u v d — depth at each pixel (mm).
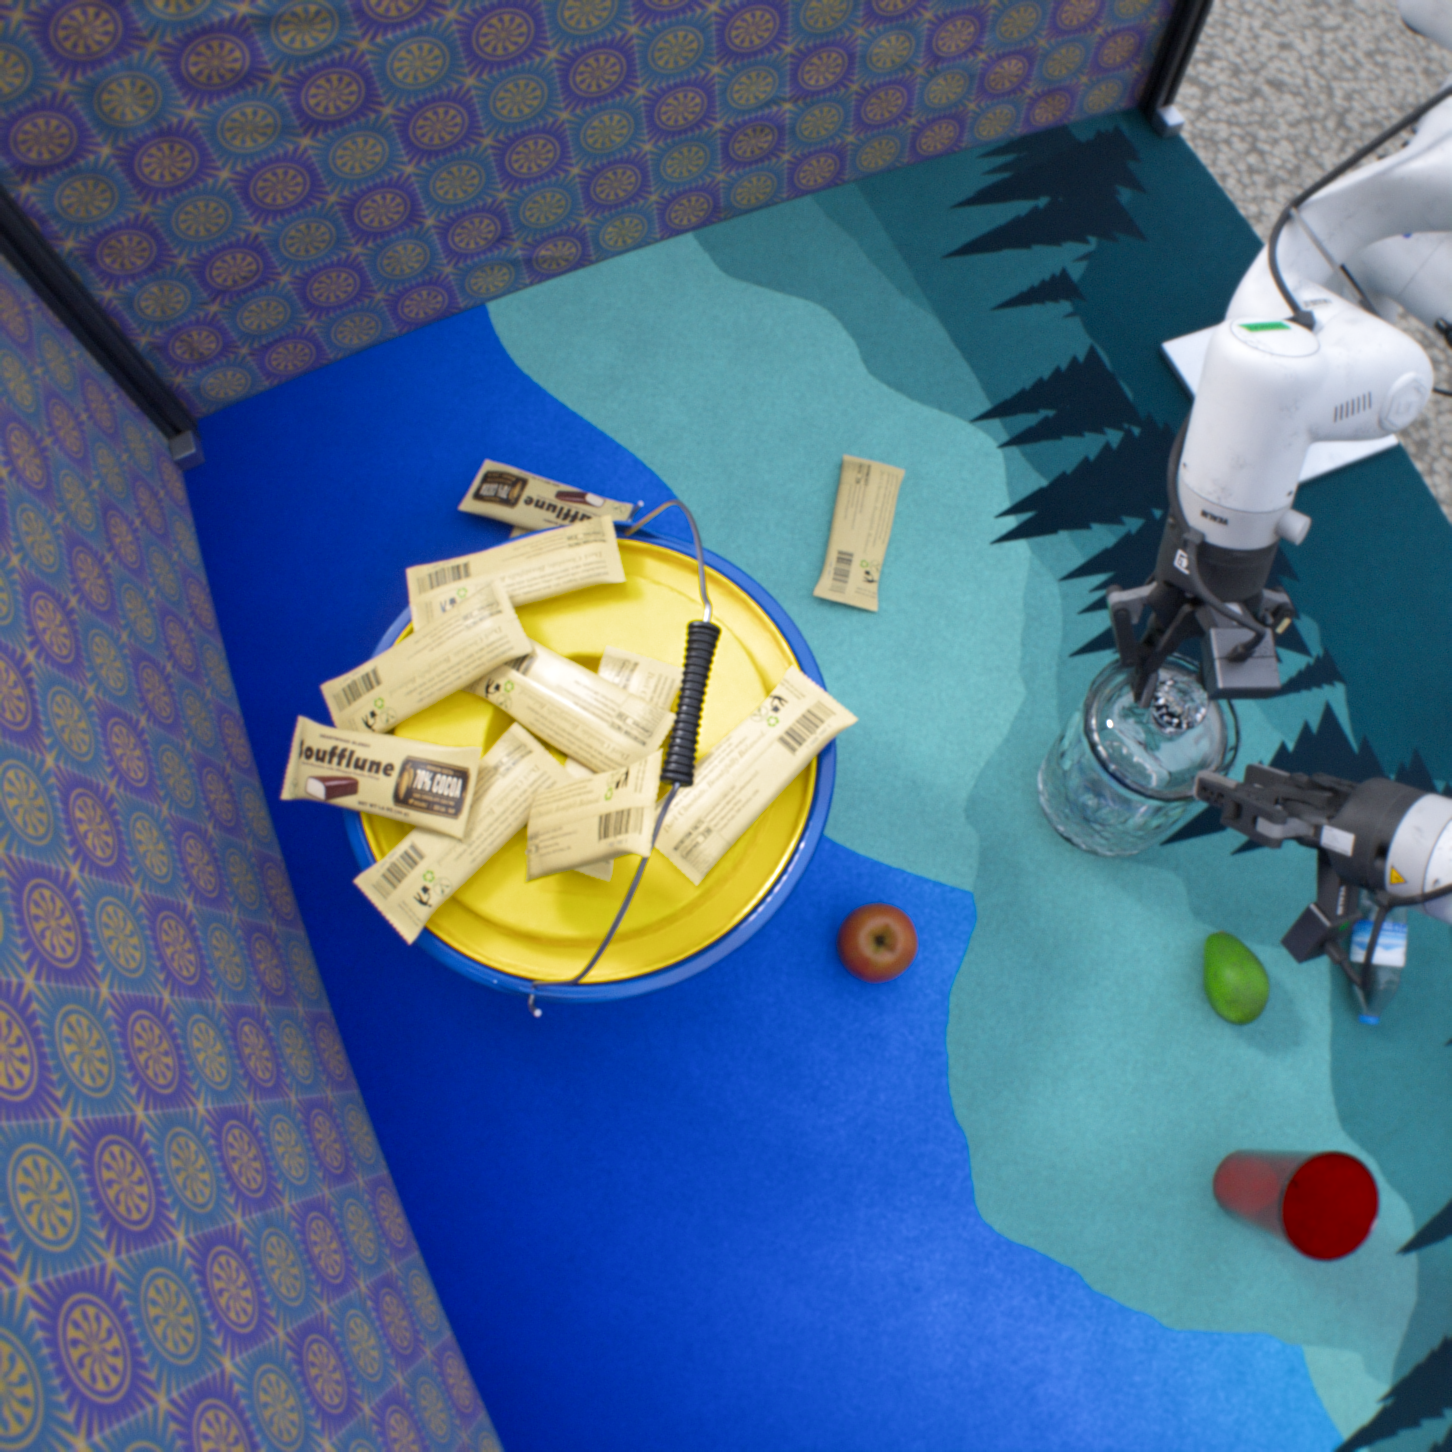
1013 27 1058
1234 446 621
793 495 1097
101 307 924
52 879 584
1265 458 618
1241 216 1206
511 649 765
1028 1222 901
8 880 537
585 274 1178
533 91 923
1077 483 1101
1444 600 1064
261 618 1065
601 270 1180
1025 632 1055
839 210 1202
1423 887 620
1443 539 1084
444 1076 941
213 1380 511
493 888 751
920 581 1070
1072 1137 922
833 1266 893
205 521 1097
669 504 752
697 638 619
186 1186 585
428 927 750
